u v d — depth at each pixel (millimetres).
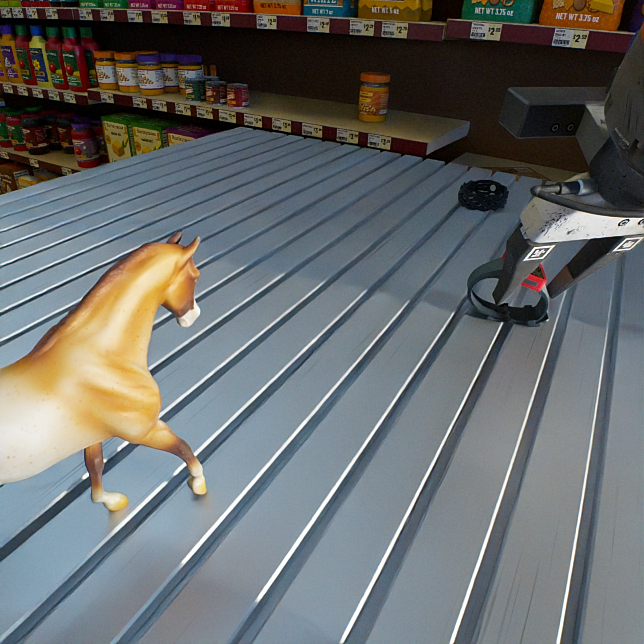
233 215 688
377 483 314
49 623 234
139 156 926
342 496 319
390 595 253
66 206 698
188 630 235
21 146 2057
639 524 292
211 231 639
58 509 297
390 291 523
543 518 295
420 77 1392
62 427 209
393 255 597
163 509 291
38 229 628
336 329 480
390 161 967
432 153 1475
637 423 367
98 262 555
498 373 412
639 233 368
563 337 462
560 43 916
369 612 257
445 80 1361
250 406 375
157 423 248
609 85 350
